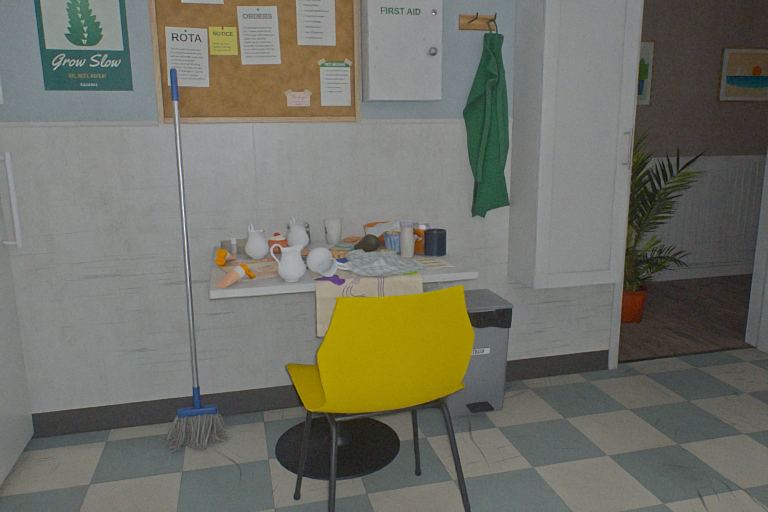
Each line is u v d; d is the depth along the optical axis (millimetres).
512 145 2673
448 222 2684
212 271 2000
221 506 1973
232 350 2558
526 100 2524
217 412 2423
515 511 1932
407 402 1604
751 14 4470
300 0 2337
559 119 2445
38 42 2163
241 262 2106
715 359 3155
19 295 2312
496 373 2562
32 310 2333
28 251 2289
